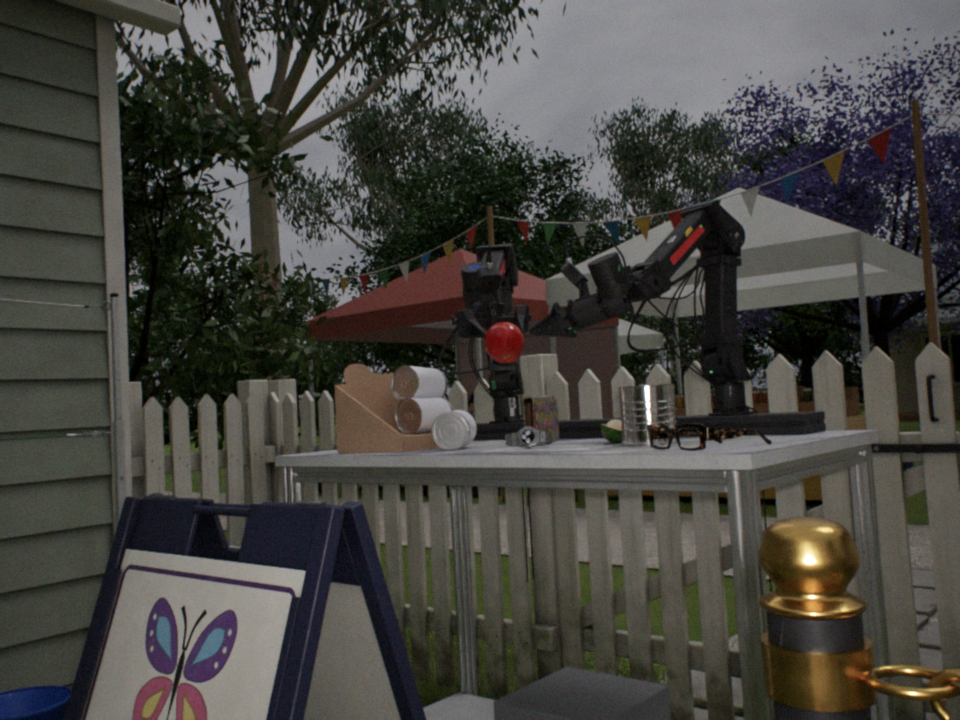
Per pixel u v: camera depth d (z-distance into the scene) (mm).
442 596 2967
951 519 2024
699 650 2443
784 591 471
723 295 1808
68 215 2986
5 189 2845
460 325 1806
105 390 3040
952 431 2023
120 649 1221
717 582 2389
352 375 1949
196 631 1124
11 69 2884
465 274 1872
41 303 2652
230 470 3377
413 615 3056
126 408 3078
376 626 1083
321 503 1066
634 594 2555
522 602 2746
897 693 430
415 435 1845
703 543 2416
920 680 2069
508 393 2194
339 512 1027
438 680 2977
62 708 2416
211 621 1111
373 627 1088
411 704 1092
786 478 1373
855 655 451
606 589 2617
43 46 2976
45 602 2841
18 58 2907
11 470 2787
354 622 1120
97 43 3106
